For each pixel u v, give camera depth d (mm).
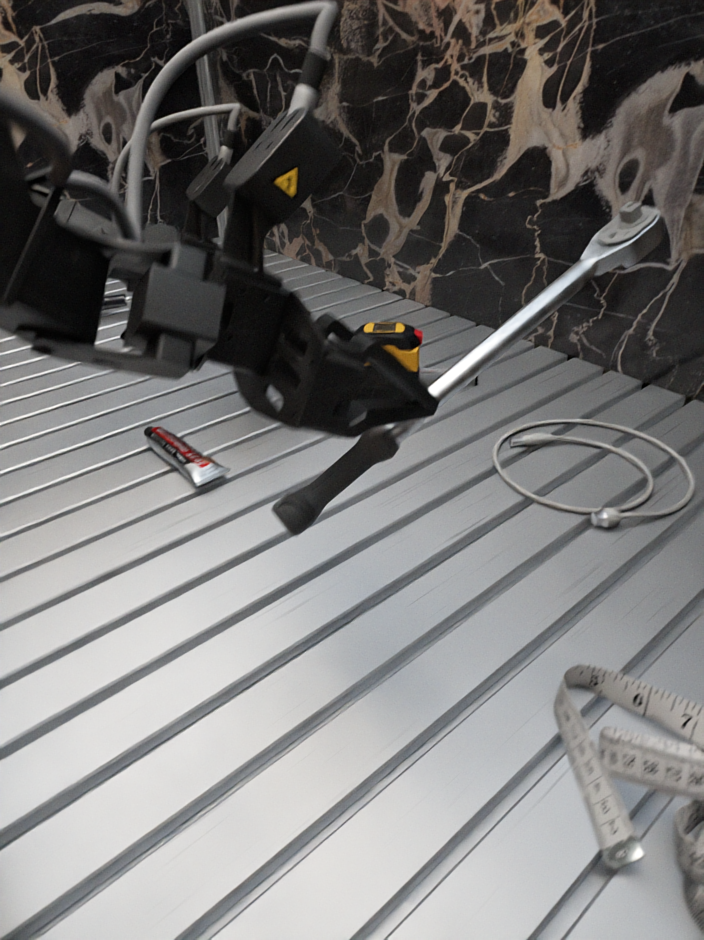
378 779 343
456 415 662
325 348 265
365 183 951
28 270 245
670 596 441
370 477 570
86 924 282
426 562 477
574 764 337
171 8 1088
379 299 973
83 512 536
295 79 986
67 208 543
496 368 756
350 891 291
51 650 413
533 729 357
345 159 965
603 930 276
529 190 741
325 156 281
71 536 510
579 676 375
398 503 537
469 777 335
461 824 315
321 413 277
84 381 761
